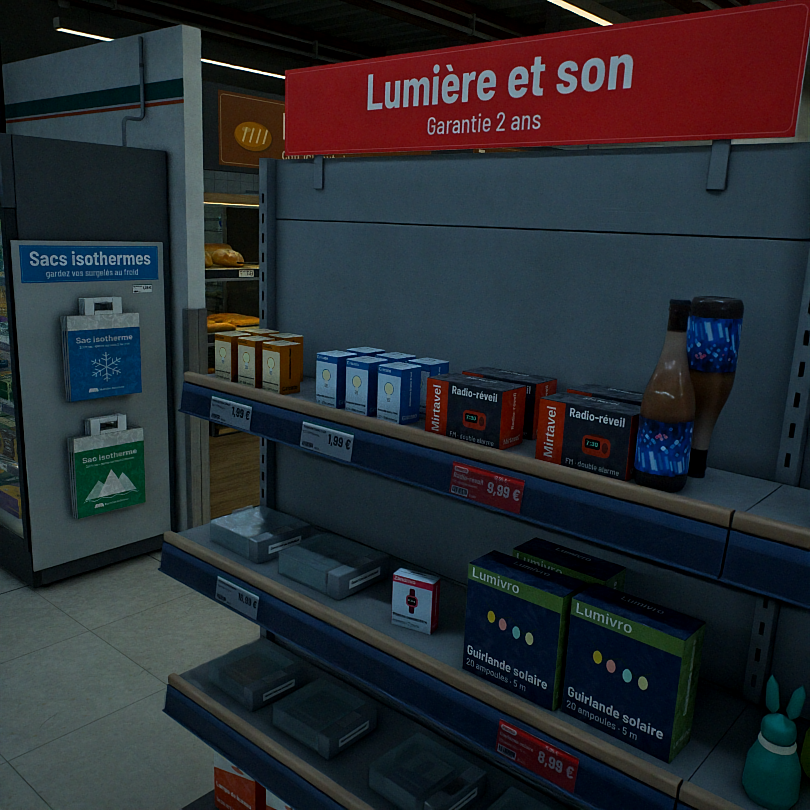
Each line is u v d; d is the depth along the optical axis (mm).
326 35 8903
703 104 1308
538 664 1334
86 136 4297
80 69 4239
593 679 1279
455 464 1414
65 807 2381
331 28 8877
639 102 1378
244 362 1853
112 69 4039
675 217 1378
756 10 1236
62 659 3166
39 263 3421
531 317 1598
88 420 3673
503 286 1631
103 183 3599
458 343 1728
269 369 1797
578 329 1533
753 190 1289
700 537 1137
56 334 3533
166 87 3756
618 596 1293
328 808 1691
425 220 1740
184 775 2538
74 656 3191
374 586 1764
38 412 3534
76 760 2587
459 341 1726
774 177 1265
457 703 1400
